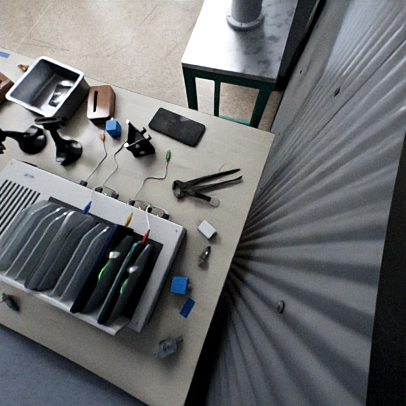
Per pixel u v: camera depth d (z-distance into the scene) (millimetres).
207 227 444
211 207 478
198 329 407
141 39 1908
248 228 754
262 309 286
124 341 409
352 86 263
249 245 568
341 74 336
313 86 505
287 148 531
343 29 437
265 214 518
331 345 133
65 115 558
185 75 625
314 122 373
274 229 377
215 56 581
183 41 1870
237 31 602
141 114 569
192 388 494
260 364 238
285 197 376
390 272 98
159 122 547
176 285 404
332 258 163
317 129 343
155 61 1824
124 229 375
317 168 285
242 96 1657
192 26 1915
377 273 121
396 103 170
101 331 417
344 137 228
